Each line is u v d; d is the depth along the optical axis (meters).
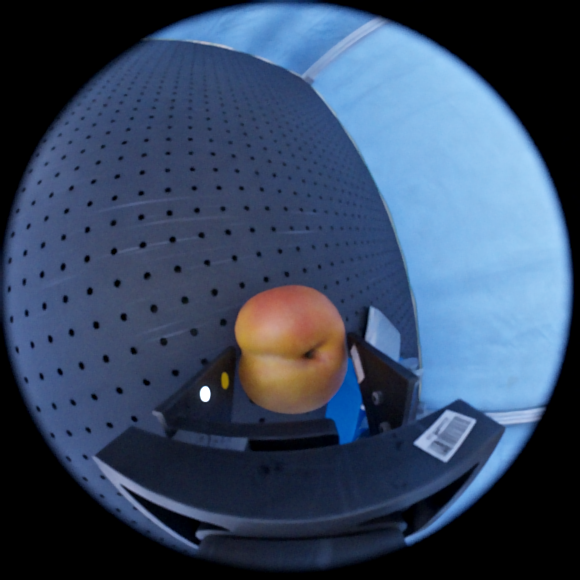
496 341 0.237
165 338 0.122
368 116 0.352
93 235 0.084
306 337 0.095
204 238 0.142
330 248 0.236
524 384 0.136
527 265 0.152
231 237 0.157
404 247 0.420
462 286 0.314
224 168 0.162
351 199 0.305
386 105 0.295
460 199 0.265
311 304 0.102
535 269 0.134
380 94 0.282
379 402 0.061
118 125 0.086
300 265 0.200
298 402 0.091
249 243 0.167
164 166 0.124
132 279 0.104
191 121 0.142
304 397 0.092
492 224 0.214
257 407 0.142
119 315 0.094
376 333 0.234
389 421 0.053
